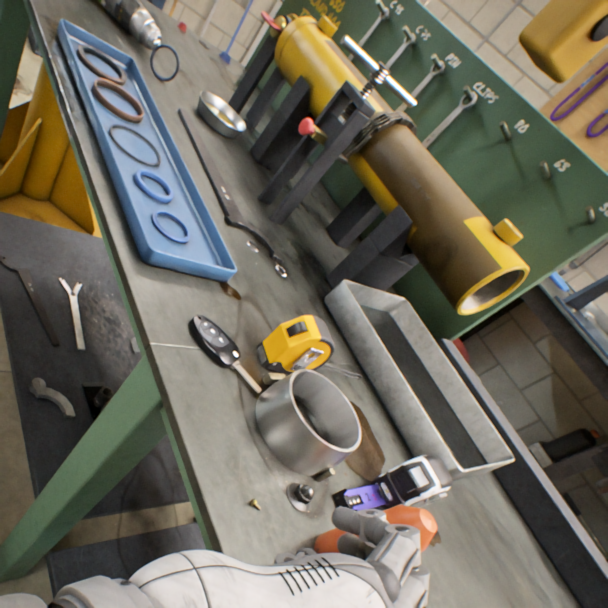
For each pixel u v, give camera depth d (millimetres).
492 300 641
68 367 1153
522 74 2649
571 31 419
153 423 507
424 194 634
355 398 584
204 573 160
